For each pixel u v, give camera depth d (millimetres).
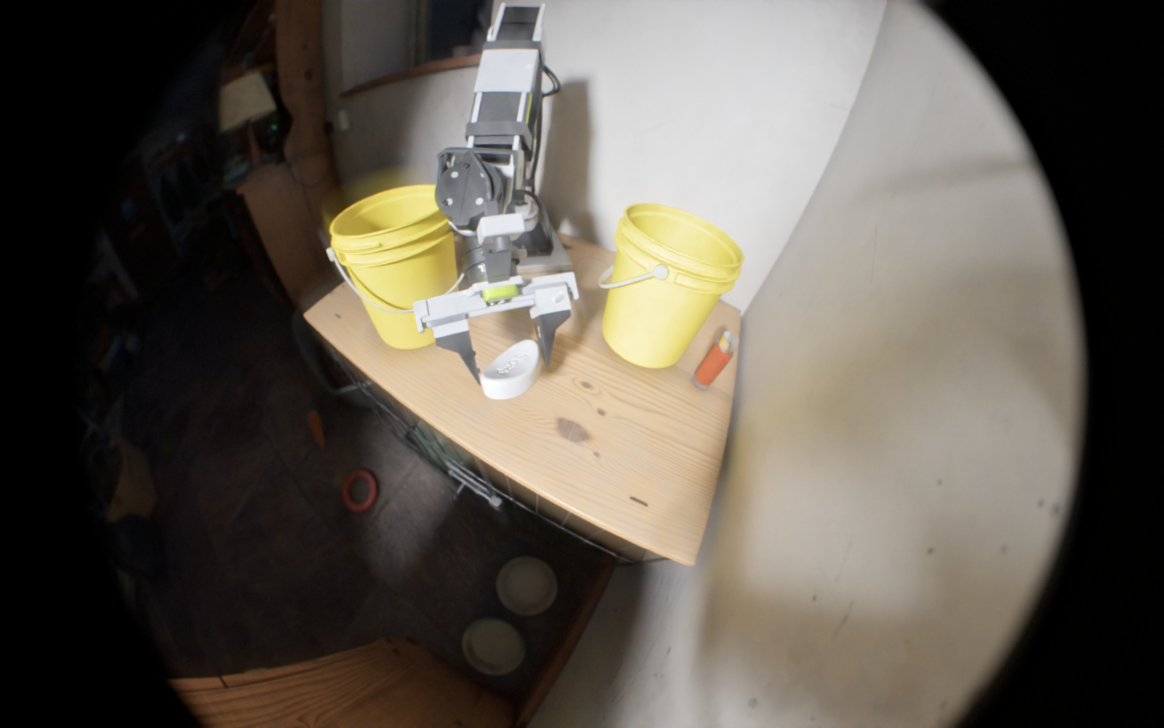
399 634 553
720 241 370
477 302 293
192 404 687
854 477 140
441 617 621
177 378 705
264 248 688
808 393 248
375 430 929
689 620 236
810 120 277
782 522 198
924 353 104
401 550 712
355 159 770
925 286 107
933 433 83
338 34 315
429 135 614
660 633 267
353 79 511
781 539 187
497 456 330
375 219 330
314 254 945
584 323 487
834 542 129
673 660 207
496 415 362
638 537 296
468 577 714
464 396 370
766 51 223
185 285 1186
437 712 297
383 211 332
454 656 553
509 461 329
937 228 90
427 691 352
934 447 80
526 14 179
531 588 718
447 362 398
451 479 819
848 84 184
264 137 777
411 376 374
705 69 302
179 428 580
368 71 535
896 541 82
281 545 576
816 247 321
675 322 361
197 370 800
